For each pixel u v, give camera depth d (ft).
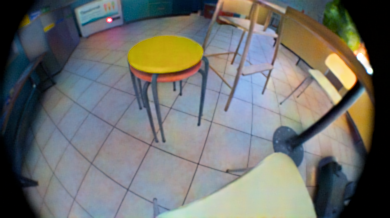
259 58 4.938
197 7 9.993
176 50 1.406
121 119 2.572
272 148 2.325
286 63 5.253
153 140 2.352
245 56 1.935
